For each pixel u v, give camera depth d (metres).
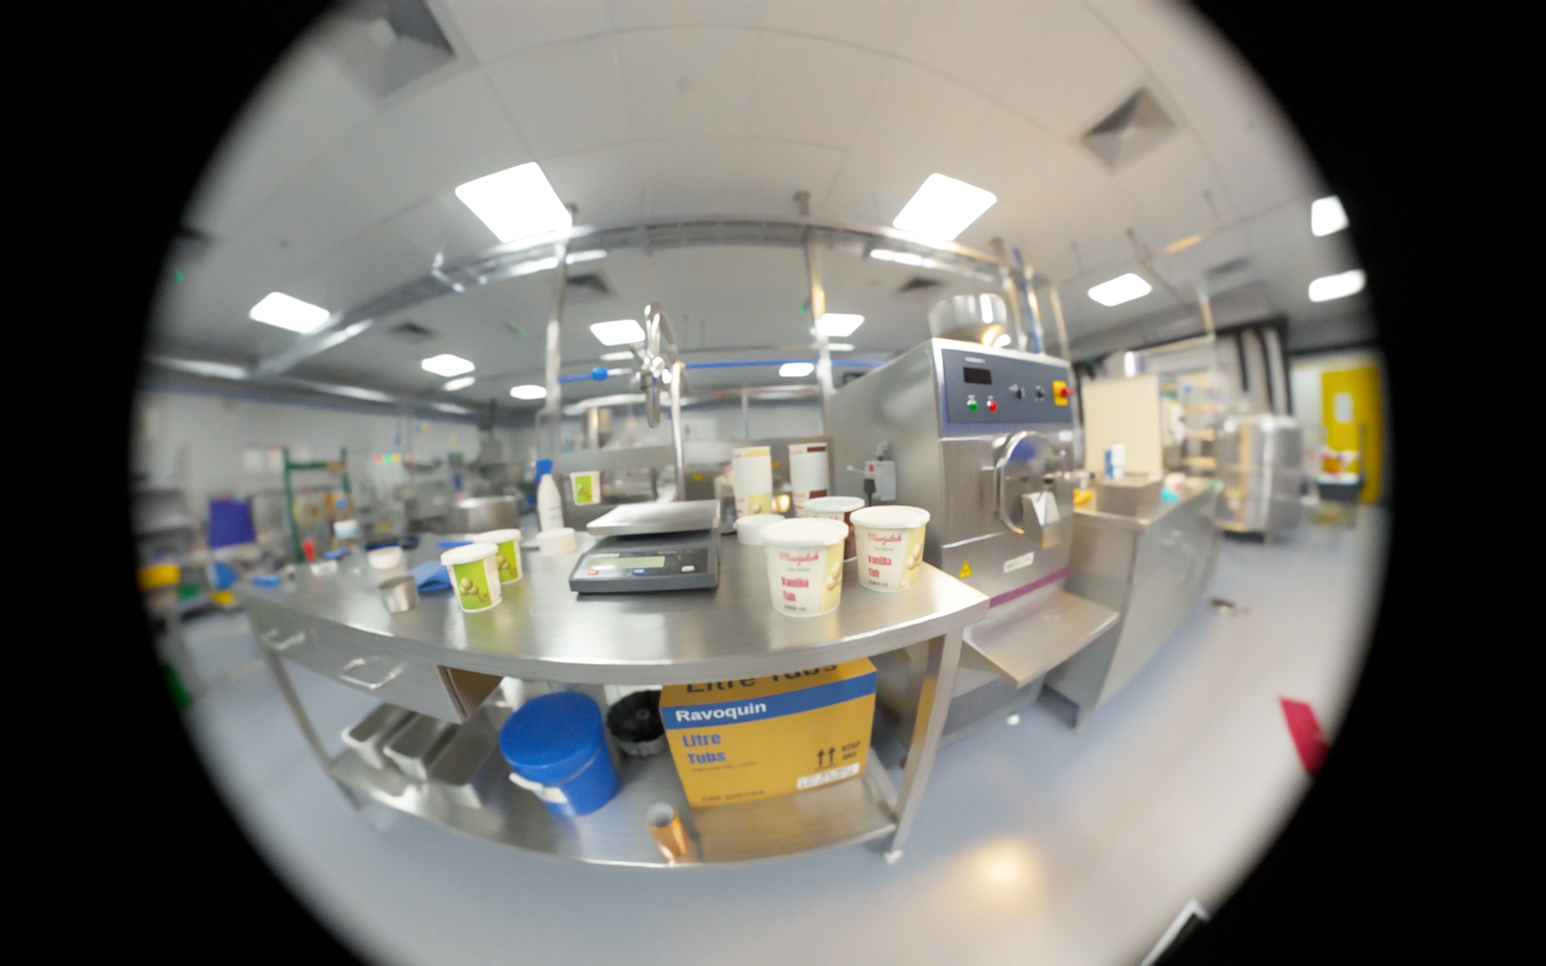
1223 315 1.267
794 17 0.513
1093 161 0.809
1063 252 1.755
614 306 2.937
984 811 0.493
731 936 0.276
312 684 0.533
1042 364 0.663
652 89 0.796
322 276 0.866
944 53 0.567
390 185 0.680
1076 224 1.376
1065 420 0.685
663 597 0.493
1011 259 2.069
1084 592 0.709
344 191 0.519
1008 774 0.582
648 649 0.340
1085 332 3.343
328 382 1.995
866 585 0.479
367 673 0.266
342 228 0.692
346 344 1.731
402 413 3.462
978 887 0.290
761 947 0.250
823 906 0.341
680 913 0.324
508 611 0.402
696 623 0.407
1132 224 1.114
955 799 0.567
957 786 0.609
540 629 0.362
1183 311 1.767
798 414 8.006
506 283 2.022
